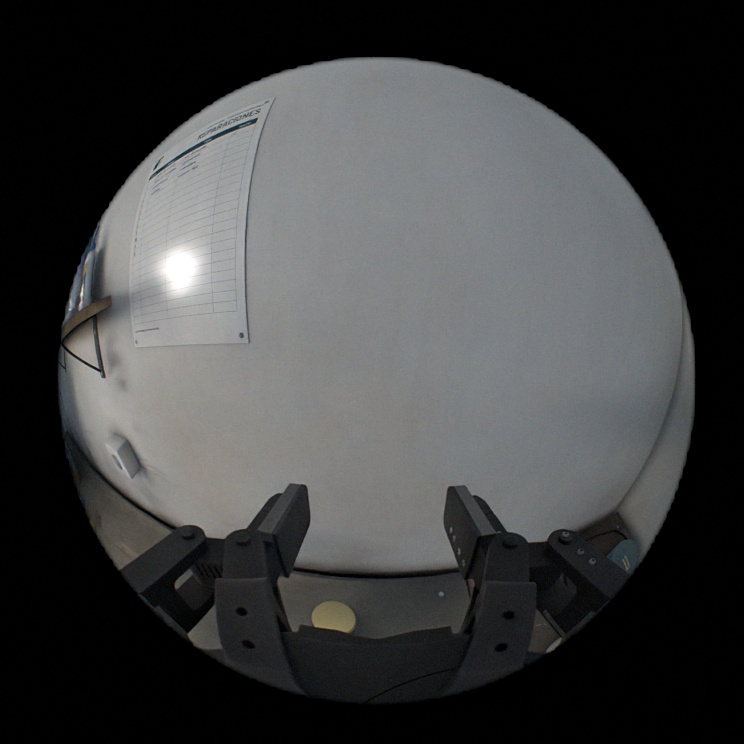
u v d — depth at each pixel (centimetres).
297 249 18.7
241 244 17.9
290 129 13.0
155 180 11.8
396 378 23.8
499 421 26.1
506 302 20.6
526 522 36.6
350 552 38.1
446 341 22.3
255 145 13.3
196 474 30.6
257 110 10.5
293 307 20.9
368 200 17.0
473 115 11.9
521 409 25.5
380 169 15.7
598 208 14.4
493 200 16.5
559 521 38.7
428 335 22.0
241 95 7.4
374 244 18.7
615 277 18.0
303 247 18.7
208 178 14.2
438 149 14.6
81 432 32.0
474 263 19.2
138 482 34.9
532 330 21.6
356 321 21.5
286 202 16.8
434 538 36.2
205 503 33.9
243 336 21.6
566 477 31.7
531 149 12.9
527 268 19.1
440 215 17.5
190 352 22.3
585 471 31.7
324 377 23.7
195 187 14.3
